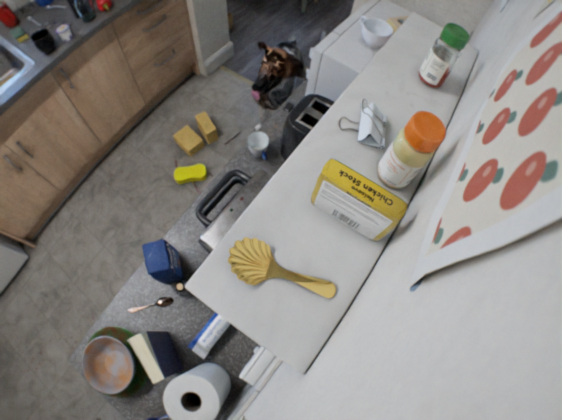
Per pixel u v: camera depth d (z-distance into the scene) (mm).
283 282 317
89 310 1591
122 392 687
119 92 1689
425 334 125
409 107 416
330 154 377
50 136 1405
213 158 2008
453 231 155
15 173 1304
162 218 1835
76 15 1227
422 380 101
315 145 381
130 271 1701
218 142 2055
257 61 2361
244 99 2204
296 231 338
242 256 313
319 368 255
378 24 839
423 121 279
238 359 762
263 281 316
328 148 380
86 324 1558
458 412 70
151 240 1780
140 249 1755
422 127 277
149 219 1827
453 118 406
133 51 1584
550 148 98
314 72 917
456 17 902
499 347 73
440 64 389
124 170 1940
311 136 385
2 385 1367
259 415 334
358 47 854
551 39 149
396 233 334
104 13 1264
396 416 98
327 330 301
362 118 391
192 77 2266
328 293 309
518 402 55
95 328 757
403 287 198
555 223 79
